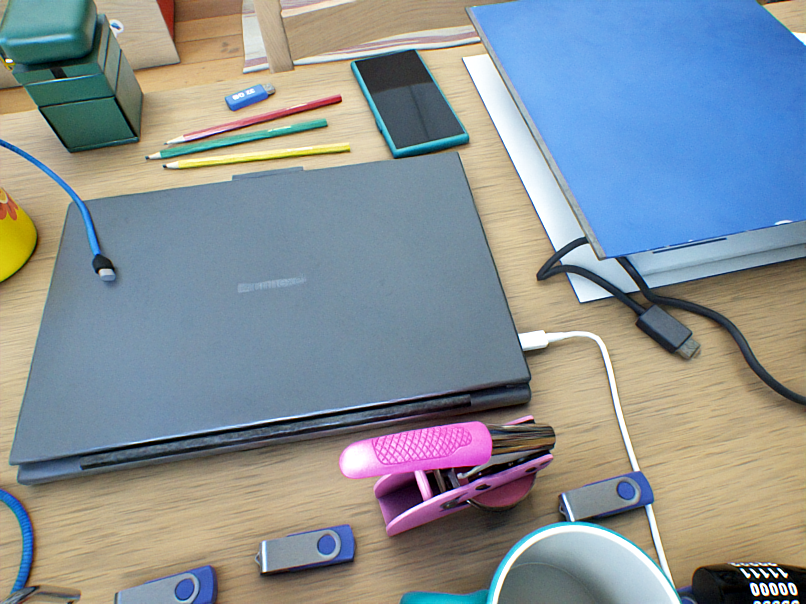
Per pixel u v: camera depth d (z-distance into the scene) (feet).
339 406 1.081
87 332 1.182
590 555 0.819
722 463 1.081
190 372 1.126
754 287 1.314
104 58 1.460
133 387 1.108
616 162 1.298
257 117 1.655
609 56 1.536
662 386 1.175
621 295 1.274
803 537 1.004
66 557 1.002
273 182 1.425
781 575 0.893
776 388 1.130
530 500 1.048
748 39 1.576
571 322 1.267
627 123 1.376
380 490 1.004
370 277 1.253
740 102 1.418
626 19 1.641
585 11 1.668
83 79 1.433
